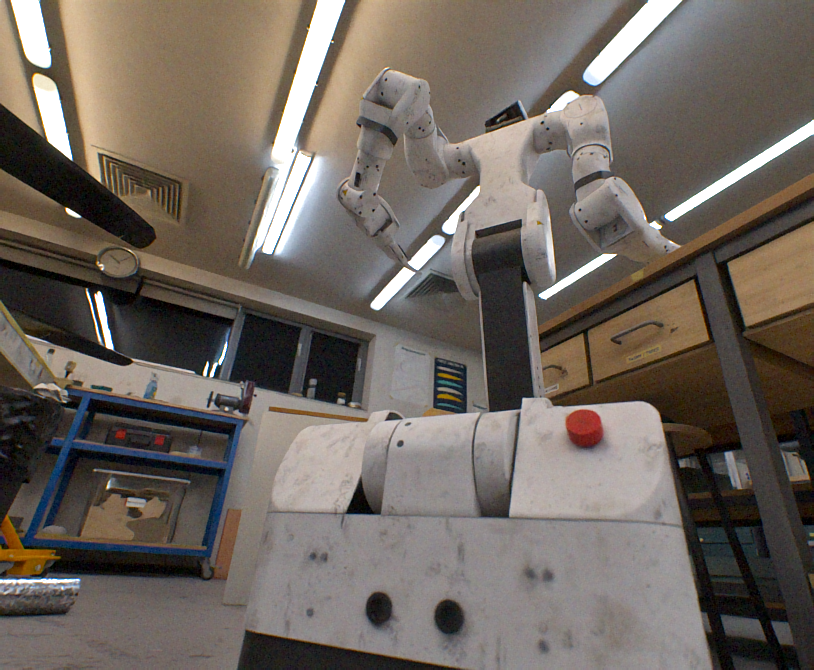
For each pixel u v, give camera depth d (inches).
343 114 98.73
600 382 45.13
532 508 18.00
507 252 39.95
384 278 155.61
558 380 48.98
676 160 103.88
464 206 117.49
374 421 26.39
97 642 37.47
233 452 124.25
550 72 87.42
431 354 191.69
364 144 44.77
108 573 110.75
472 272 41.52
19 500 113.85
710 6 75.62
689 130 96.73
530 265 39.48
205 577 110.94
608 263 139.96
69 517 117.14
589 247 133.67
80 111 102.47
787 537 27.32
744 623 100.21
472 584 17.64
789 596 26.51
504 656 16.12
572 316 48.16
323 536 21.44
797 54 81.53
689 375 40.62
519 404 36.92
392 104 44.77
